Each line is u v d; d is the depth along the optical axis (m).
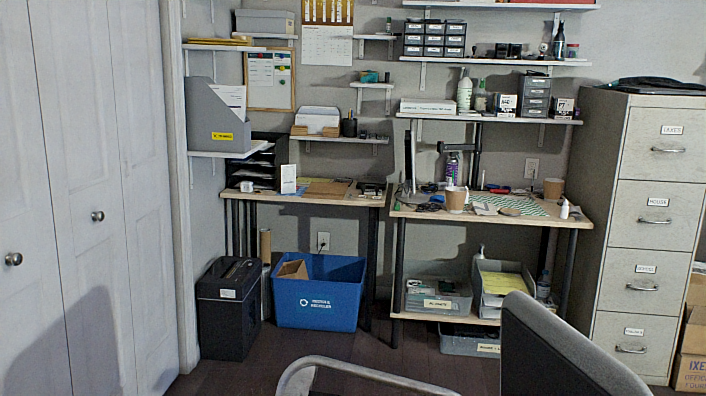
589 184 2.646
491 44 2.899
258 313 2.848
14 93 1.364
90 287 1.741
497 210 2.576
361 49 2.970
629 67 2.859
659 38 2.809
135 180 1.983
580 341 0.921
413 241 3.226
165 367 2.344
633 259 2.418
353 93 3.040
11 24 1.336
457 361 2.690
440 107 2.767
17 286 1.409
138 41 1.952
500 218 2.504
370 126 3.078
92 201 1.719
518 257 3.184
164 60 2.145
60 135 1.544
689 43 2.801
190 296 2.465
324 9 2.937
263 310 3.018
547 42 2.868
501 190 2.932
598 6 2.563
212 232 2.733
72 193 1.616
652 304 2.461
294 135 2.992
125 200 1.921
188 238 2.395
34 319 1.485
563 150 3.001
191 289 2.465
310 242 3.296
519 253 3.177
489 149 3.042
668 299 2.448
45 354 1.549
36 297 1.496
